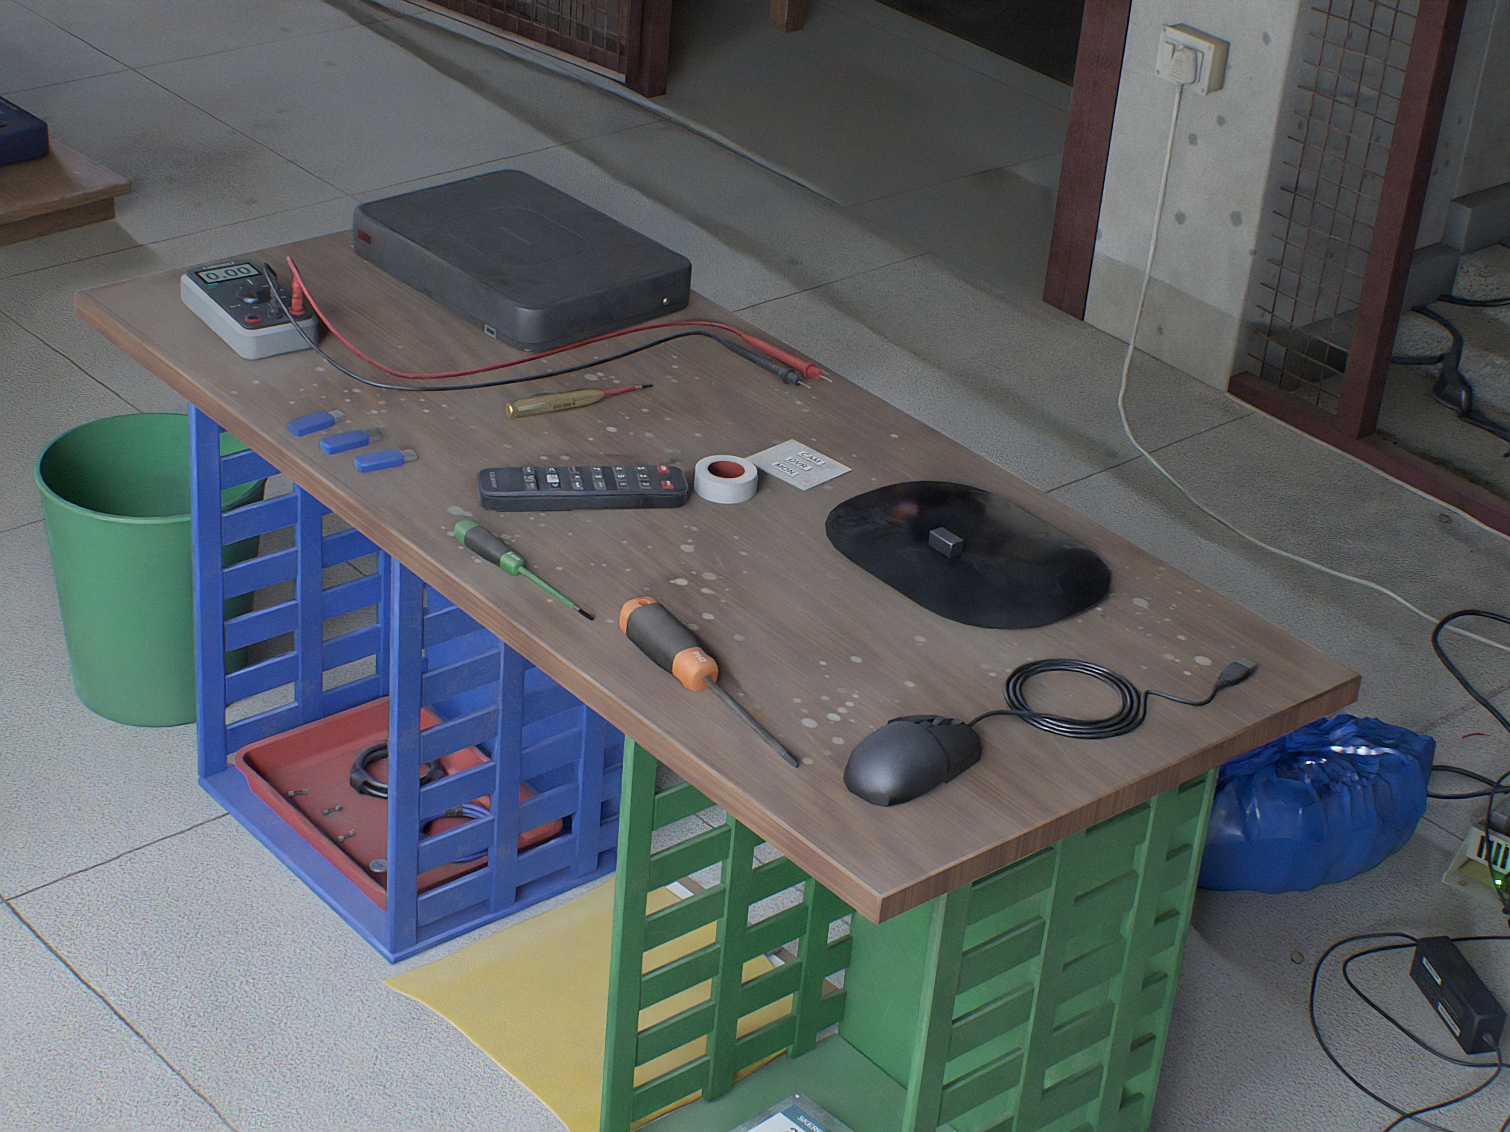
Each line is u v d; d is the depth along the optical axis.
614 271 2.519
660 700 1.977
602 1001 2.555
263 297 2.429
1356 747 2.829
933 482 2.284
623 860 2.211
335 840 2.722
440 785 2.522
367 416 2.327
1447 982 2.617
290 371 2.390
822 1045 2.514
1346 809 2.751
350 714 2.857
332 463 2.250
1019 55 4.978
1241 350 3.789
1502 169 4.026
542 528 2.183
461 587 2.101
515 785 2.586
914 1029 2.439
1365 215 3.844
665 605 2.094
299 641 2.805
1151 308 3.877
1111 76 3.817
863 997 2.486
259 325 2.391
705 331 2.527
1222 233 3.736
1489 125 3.952
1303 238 3.770
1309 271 3.814
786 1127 2.375
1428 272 3.936
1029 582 2.145
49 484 2.859
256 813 2.758
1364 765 2.802
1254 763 2.757
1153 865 2.063
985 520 2.225
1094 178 3.895
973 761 1.934
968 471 2.325
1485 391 3.852
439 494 2.218
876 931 2.444
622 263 2.536
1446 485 3.559
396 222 2.578
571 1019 2.529
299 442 2.277
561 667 2.020
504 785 2.576
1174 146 3.761
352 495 2.205
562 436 2.323
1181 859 2.090
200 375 2.369
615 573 2.130
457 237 2.558
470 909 2.649
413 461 2.264
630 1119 2.366
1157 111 3.767
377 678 2.900
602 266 2.526
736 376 2.450
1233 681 2.052
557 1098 2.432
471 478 2.246
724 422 2.370
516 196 2.655
